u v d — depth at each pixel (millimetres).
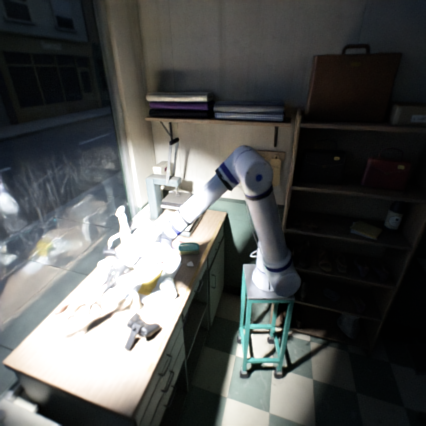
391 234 1631
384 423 1600
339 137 1631
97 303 1100
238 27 1553
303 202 1895
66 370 1012
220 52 1644
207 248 1697
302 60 1525
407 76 1406
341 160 1507
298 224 1705
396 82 1432
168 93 1692
